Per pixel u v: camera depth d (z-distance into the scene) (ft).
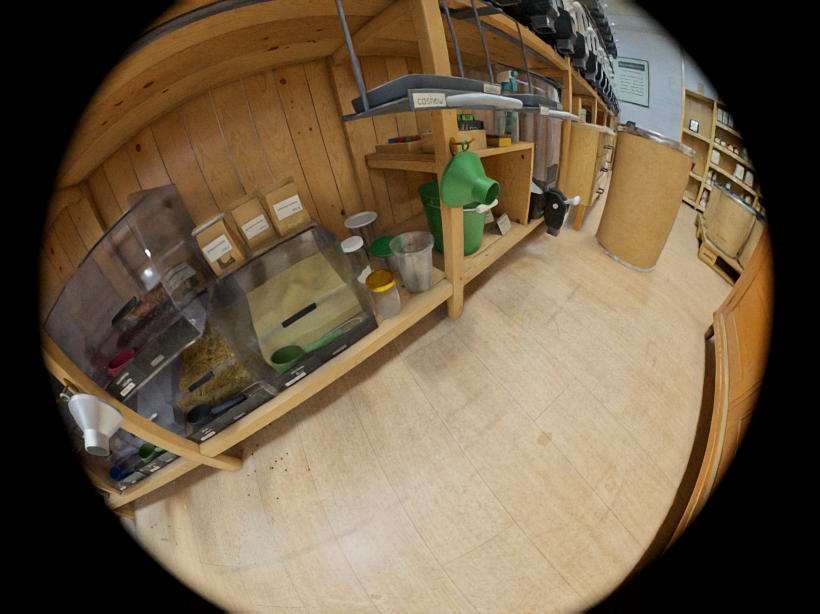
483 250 2.315
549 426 1.340
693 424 0.623
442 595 0.491
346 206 2.514
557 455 1.143
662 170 1.281
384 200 2.806
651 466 0.668
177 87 0.554
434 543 0.856
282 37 0.716
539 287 2.487
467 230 2.020
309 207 2.229
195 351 1.495
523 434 1.359
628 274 2.288
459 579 0.587
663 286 1.924
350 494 1.206
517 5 0.641
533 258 2.922
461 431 1.502
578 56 1.153
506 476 1.149
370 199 2.551
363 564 0.741
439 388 1.825
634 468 0.754
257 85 1.187
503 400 1.619
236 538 0.727
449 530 0.921
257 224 1.510
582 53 1.081
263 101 1.323
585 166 2.523
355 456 1.453
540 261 2.847
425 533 0.927
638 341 1.561
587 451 1.067
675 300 1.682
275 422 1.712
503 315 2.289
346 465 1.396
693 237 2.521
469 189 1.231
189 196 1.316
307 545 0.833
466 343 2.123
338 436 1.596
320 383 1.497
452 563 0.705
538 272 2.688
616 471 0.826
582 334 1.867
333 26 0.796
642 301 1.893
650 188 1.563
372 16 0.771
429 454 1.406
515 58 1.705
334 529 0.970
